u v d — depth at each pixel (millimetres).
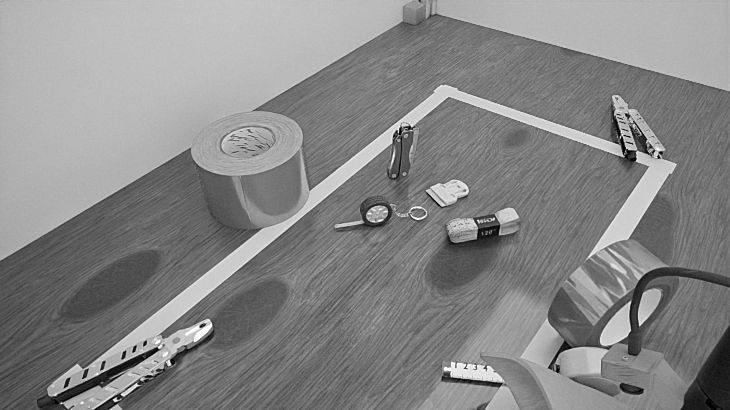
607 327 574
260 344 600
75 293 663
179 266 691
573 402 464
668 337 590
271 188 702
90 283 674
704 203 748
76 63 686
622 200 757
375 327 612
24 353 601
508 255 687
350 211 758
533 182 793
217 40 845
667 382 395
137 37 737
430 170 821
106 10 690
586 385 514
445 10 1236
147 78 774
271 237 724
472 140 876
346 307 634
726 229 709
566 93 975
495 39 1147
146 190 807
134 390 561
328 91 1007
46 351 602
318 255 697
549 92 980
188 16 787
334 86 1020
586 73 1027
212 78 866
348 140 887
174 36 782
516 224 707
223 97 900
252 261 693
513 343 591
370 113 946
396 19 1209
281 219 742
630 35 1016
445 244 705
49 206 733
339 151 865
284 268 683
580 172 807
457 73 1043
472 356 580
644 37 1002
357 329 611
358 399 547
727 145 845
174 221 754
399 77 1038
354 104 970
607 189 776
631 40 1020
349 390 555
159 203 784
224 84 891
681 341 586
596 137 871
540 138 874
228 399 552
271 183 697
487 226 697
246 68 915
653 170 804
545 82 1007
